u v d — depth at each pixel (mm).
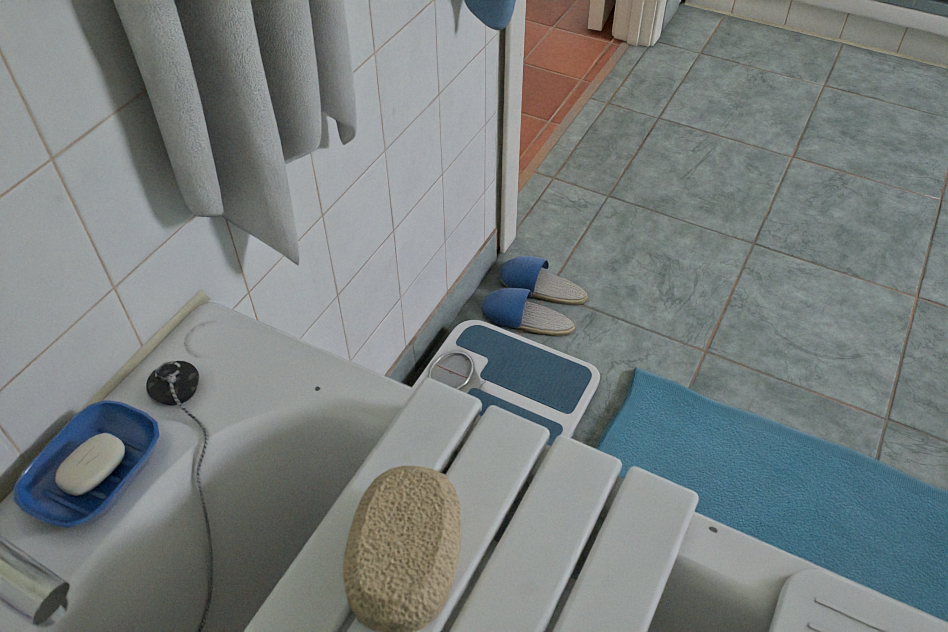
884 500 1373
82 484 730
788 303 1675
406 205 1289
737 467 1418
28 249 683
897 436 1468
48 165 672
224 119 779
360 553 622
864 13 2224
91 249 744
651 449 1440
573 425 1432
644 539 677
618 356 1588
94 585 709
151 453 758
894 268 1738
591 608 640
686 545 714
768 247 1781
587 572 659
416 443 738
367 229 1202
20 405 735
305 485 857
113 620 736
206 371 839
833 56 2265
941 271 1731
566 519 689
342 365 844
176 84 692
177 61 680
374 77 1071
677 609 733
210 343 863
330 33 860
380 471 720
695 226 1824
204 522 808
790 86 2173
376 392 821
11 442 742
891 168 1952
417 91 1189
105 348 805
